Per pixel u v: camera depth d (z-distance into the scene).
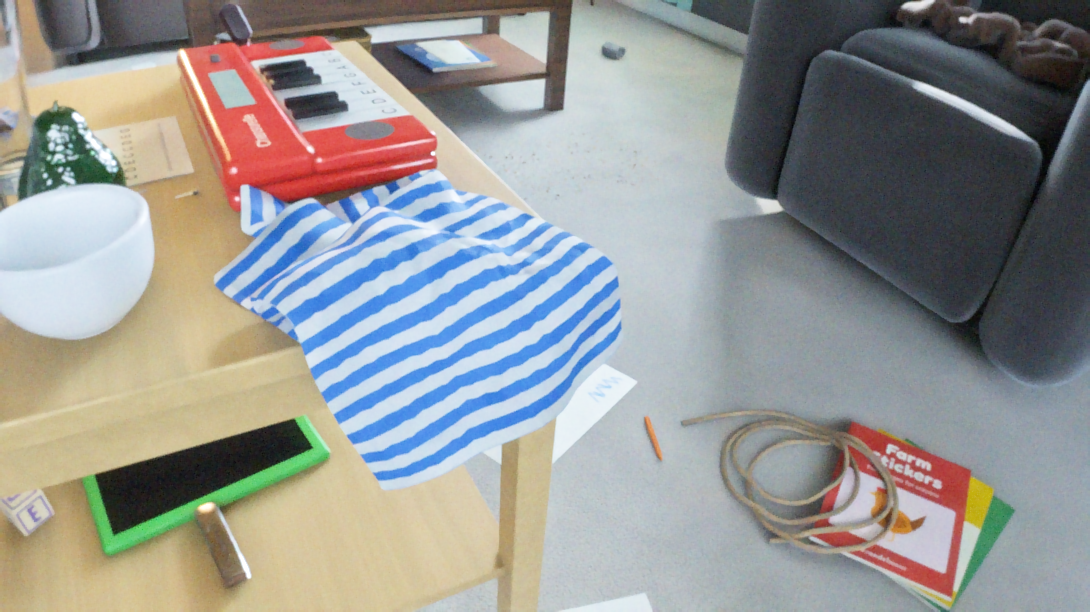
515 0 1.869
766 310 1.331
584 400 1.093
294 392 0.433
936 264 1.172
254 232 0.446
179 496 0.698
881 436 1.042
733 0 2.835
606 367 1.162
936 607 0.809
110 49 2.495
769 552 0.881
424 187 0.481
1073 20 1.336
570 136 1.964
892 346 1.264
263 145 0.497
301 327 0.370
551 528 0.893
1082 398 1.171
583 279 0.465
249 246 0.441
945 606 0.805
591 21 3.128
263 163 0.486
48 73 2.257
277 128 0.525
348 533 0.701
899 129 1.171
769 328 1.284
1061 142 0.950
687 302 1.333
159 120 0.644
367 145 0.525
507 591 0.701
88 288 0.341
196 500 0.697
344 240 0.425
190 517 0.686
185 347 0.379
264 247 0.440
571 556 0.860
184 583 0.632
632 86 2.378
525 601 0.713
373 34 2.733
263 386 0.418
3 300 0.328
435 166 0.565
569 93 2.268
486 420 0.454
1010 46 1.103
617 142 1.953
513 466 0.583
